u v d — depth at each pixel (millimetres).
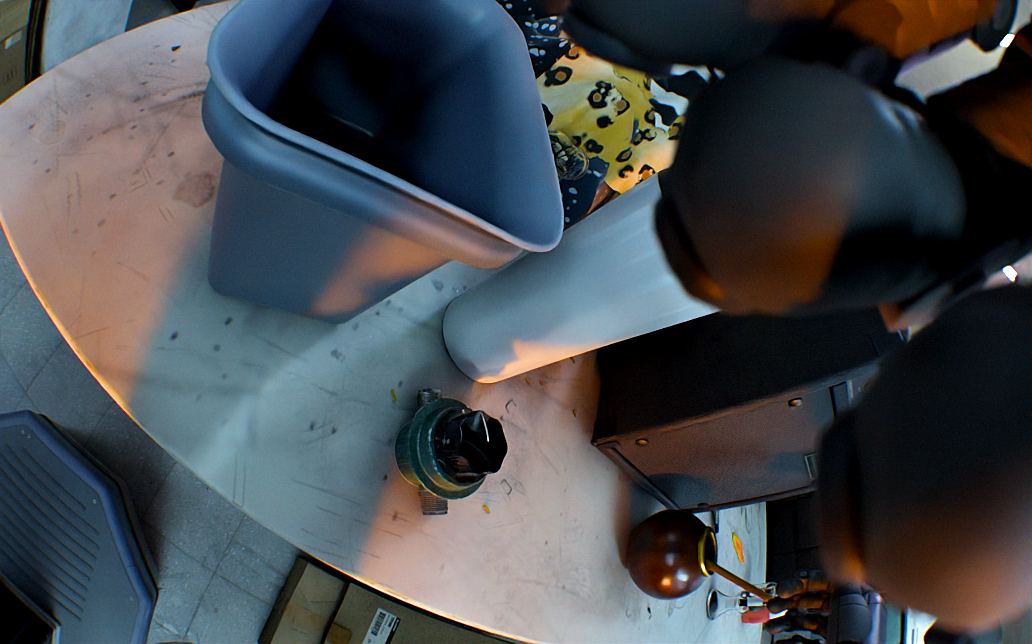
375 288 163
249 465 147
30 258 73
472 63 206
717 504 381
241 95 59
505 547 242
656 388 323
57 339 418
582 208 378
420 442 190
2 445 169
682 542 288
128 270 122
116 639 214
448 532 215
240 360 160
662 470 346
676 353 334
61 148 86
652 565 286
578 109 302
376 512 188
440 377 254
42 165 76
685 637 376
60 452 275
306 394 183
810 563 715
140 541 404
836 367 210
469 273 309
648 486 369
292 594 614
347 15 178
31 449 225
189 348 141
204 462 131
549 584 256
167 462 577
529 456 290
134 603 280
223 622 516
